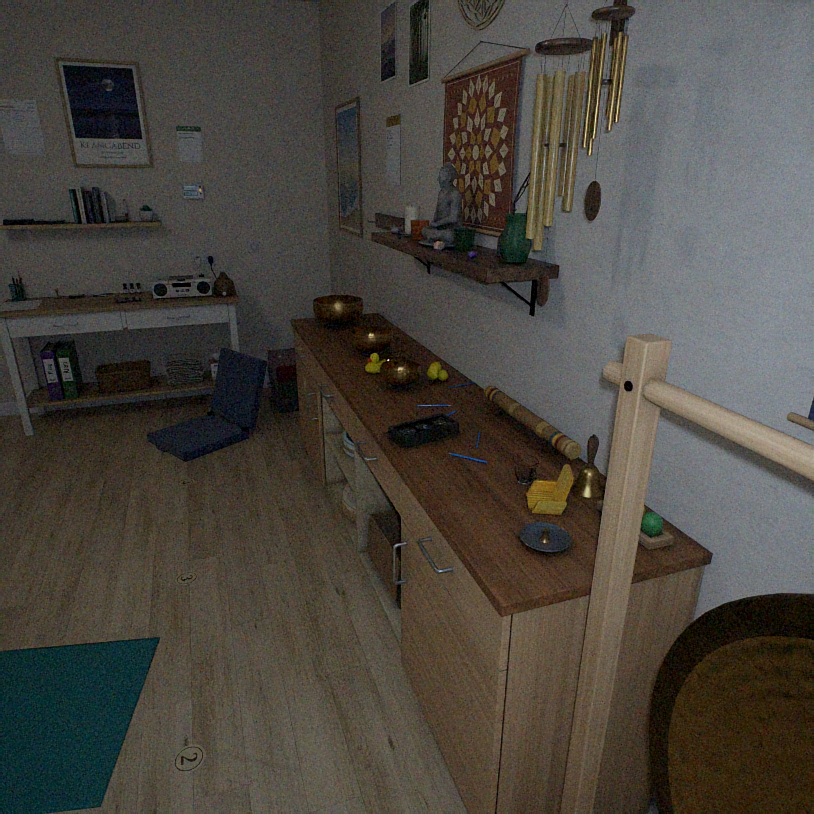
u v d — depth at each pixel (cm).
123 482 317.5
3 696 187.2
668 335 129.5
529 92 168.8
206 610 224.8
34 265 380.5
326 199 425.7
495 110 185.4
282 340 450.2
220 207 404.7
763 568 113.5
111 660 201.1
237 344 397.1
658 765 91.7
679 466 131.1
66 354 373.7
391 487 174.9
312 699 186.9
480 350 218.5
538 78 124.2
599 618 100.0
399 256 291.6
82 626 216.8
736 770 76.7
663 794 91.2
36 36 342.1
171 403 426.2
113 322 367.4
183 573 245.3
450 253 187.7
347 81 340.9
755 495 113.3
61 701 185.4
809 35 93.6
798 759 67.9
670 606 127.5
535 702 123.6
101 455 347.7
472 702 132.7
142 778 162.4
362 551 241.3
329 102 385.9
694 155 117.3
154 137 378.2
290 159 408.9
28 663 199.8
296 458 344.6
